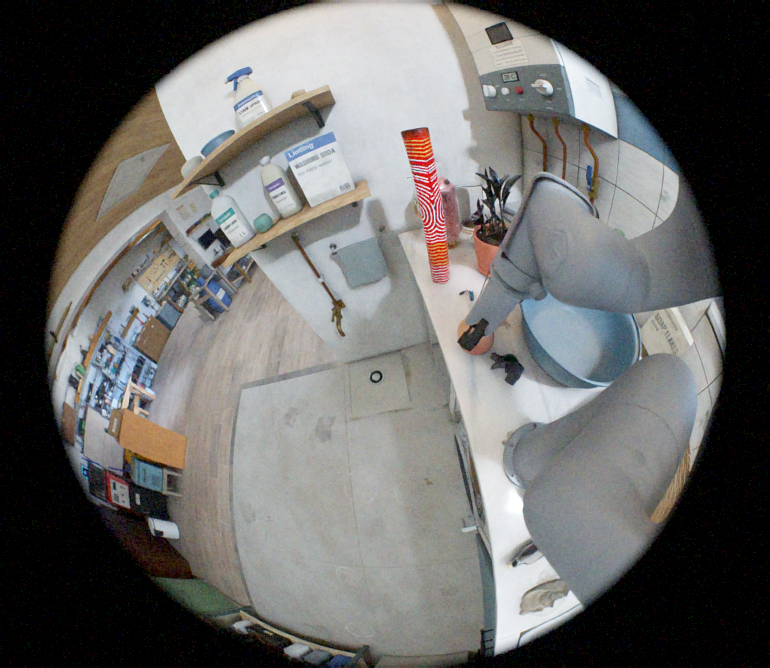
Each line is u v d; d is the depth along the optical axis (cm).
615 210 23.7
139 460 78.2
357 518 89.8
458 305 49.3
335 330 122.8
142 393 218.0
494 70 15.1
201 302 253.7
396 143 49.1
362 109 37.9
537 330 38.6
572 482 5.1
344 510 94.2
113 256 76.5
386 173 58.0
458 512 79.5
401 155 52.9
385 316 118.9
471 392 36.6
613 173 17.2
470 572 52.8
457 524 75.3
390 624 32.2
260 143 39.7
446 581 52.5
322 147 39.5
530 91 13.5
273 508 99.9
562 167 34.7
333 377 152.7
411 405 124.5
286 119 32.2
